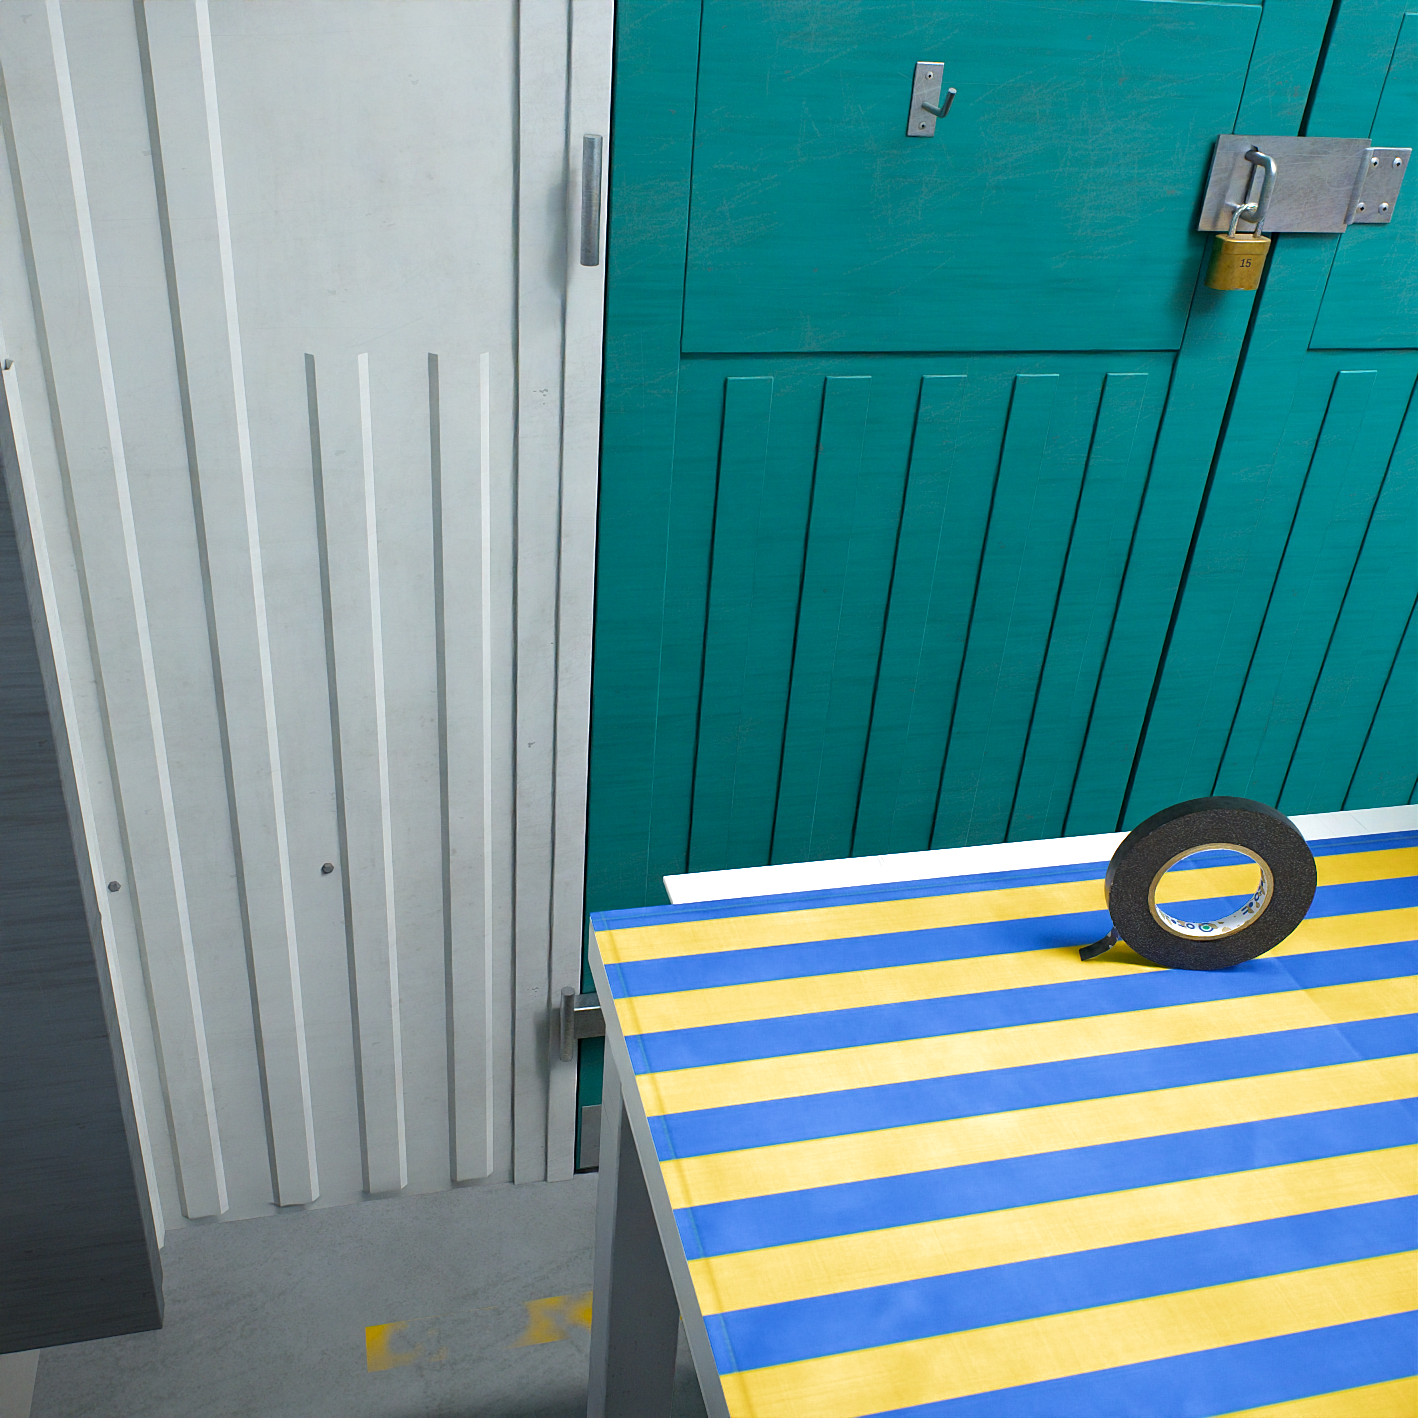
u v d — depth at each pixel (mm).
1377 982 830
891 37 1079
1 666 1047
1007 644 1394
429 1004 1456
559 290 1118
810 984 794
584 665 1288
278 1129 1485
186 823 1285
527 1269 1518
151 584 1166
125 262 1040
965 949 828
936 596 1346
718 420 1206
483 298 1113
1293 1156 712
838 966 808
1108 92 1139
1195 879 902
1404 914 886
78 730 1197
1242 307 1264
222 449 1118
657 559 1254
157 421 1102
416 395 1138
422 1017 1462
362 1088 1485
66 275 1030
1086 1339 616
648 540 1243
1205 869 911
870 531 1294
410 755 1303
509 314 1124
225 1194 1520
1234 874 909
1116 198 1185
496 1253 1533
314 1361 1413
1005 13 1090
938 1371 598
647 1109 708
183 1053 1407
